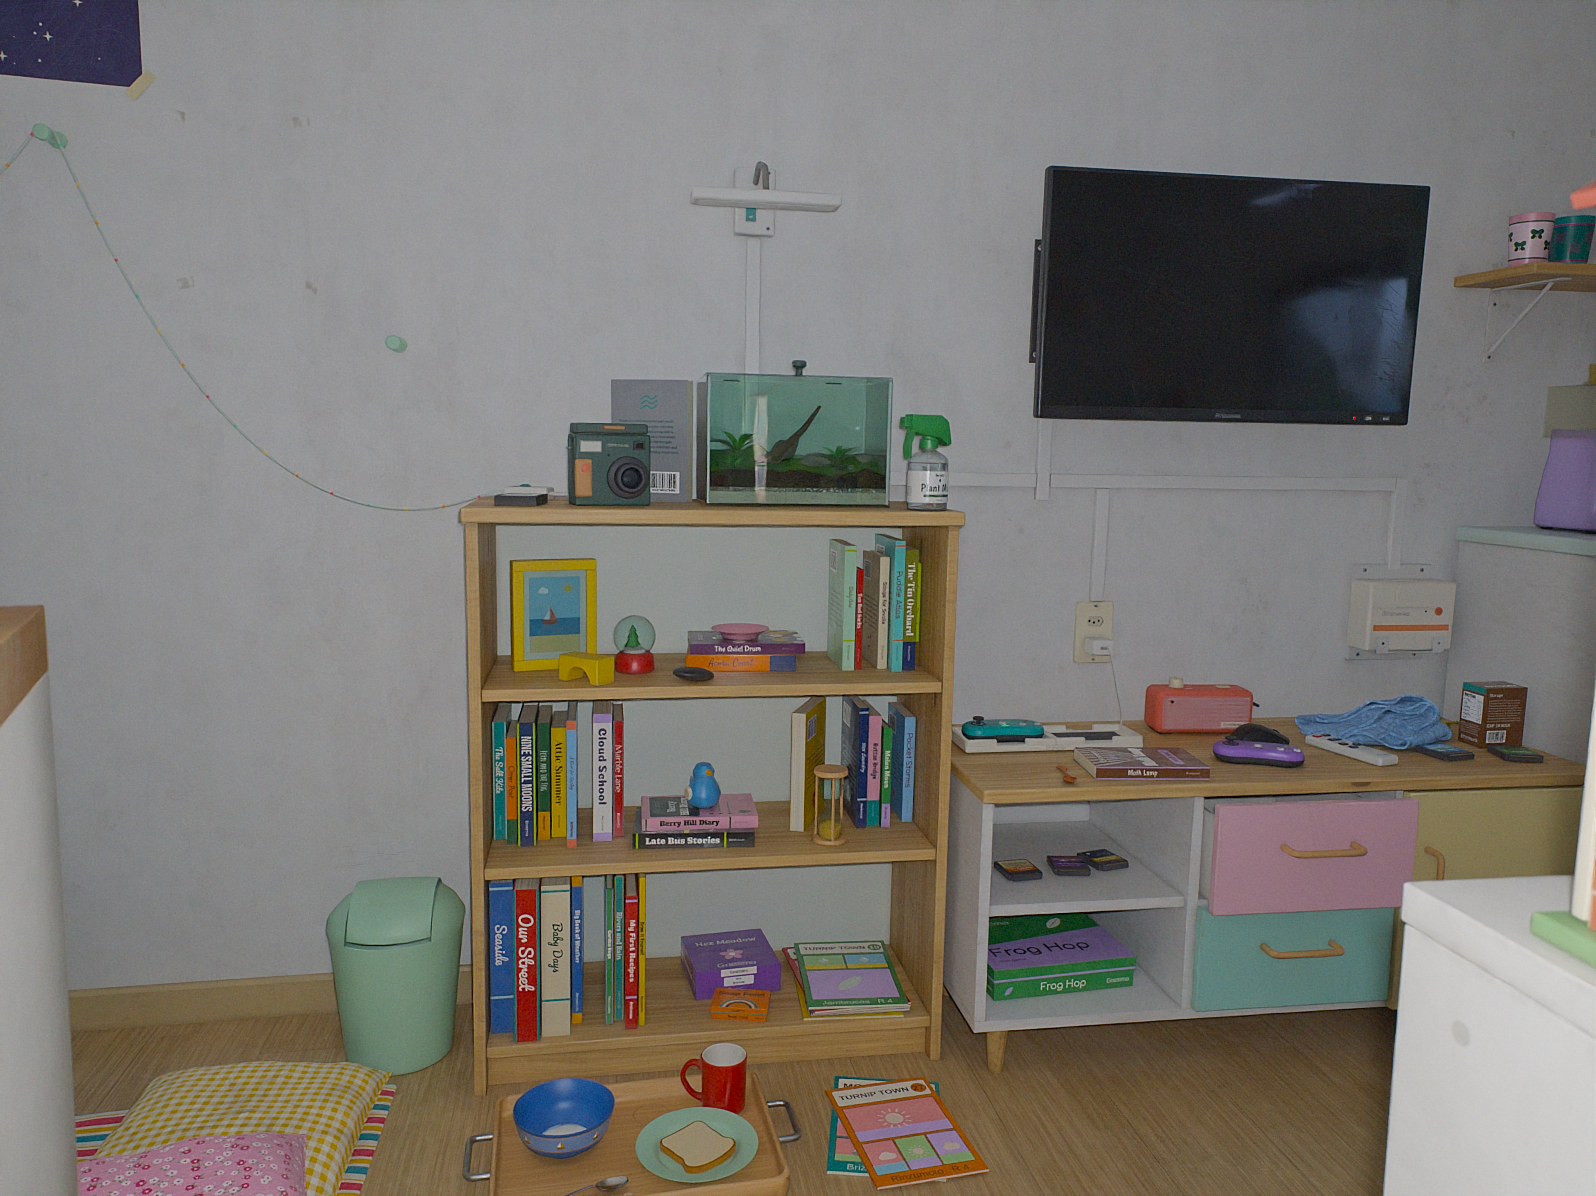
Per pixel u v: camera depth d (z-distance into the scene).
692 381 1.912
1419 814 1.912
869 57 2.024
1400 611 2.262
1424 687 2.383
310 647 1.998
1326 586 2.314
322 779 2.031
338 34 1.878
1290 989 1.915
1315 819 1.841
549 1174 1.630
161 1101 1.645
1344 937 1.919
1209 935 1.876
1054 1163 1.687
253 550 1.961
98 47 1.823
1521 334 2.311
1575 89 2.259
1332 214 2.079
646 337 2.023
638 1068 1.897
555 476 2.029
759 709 2.116
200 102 1.858
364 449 1.969
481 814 1.766
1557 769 1.977
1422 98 2.208
